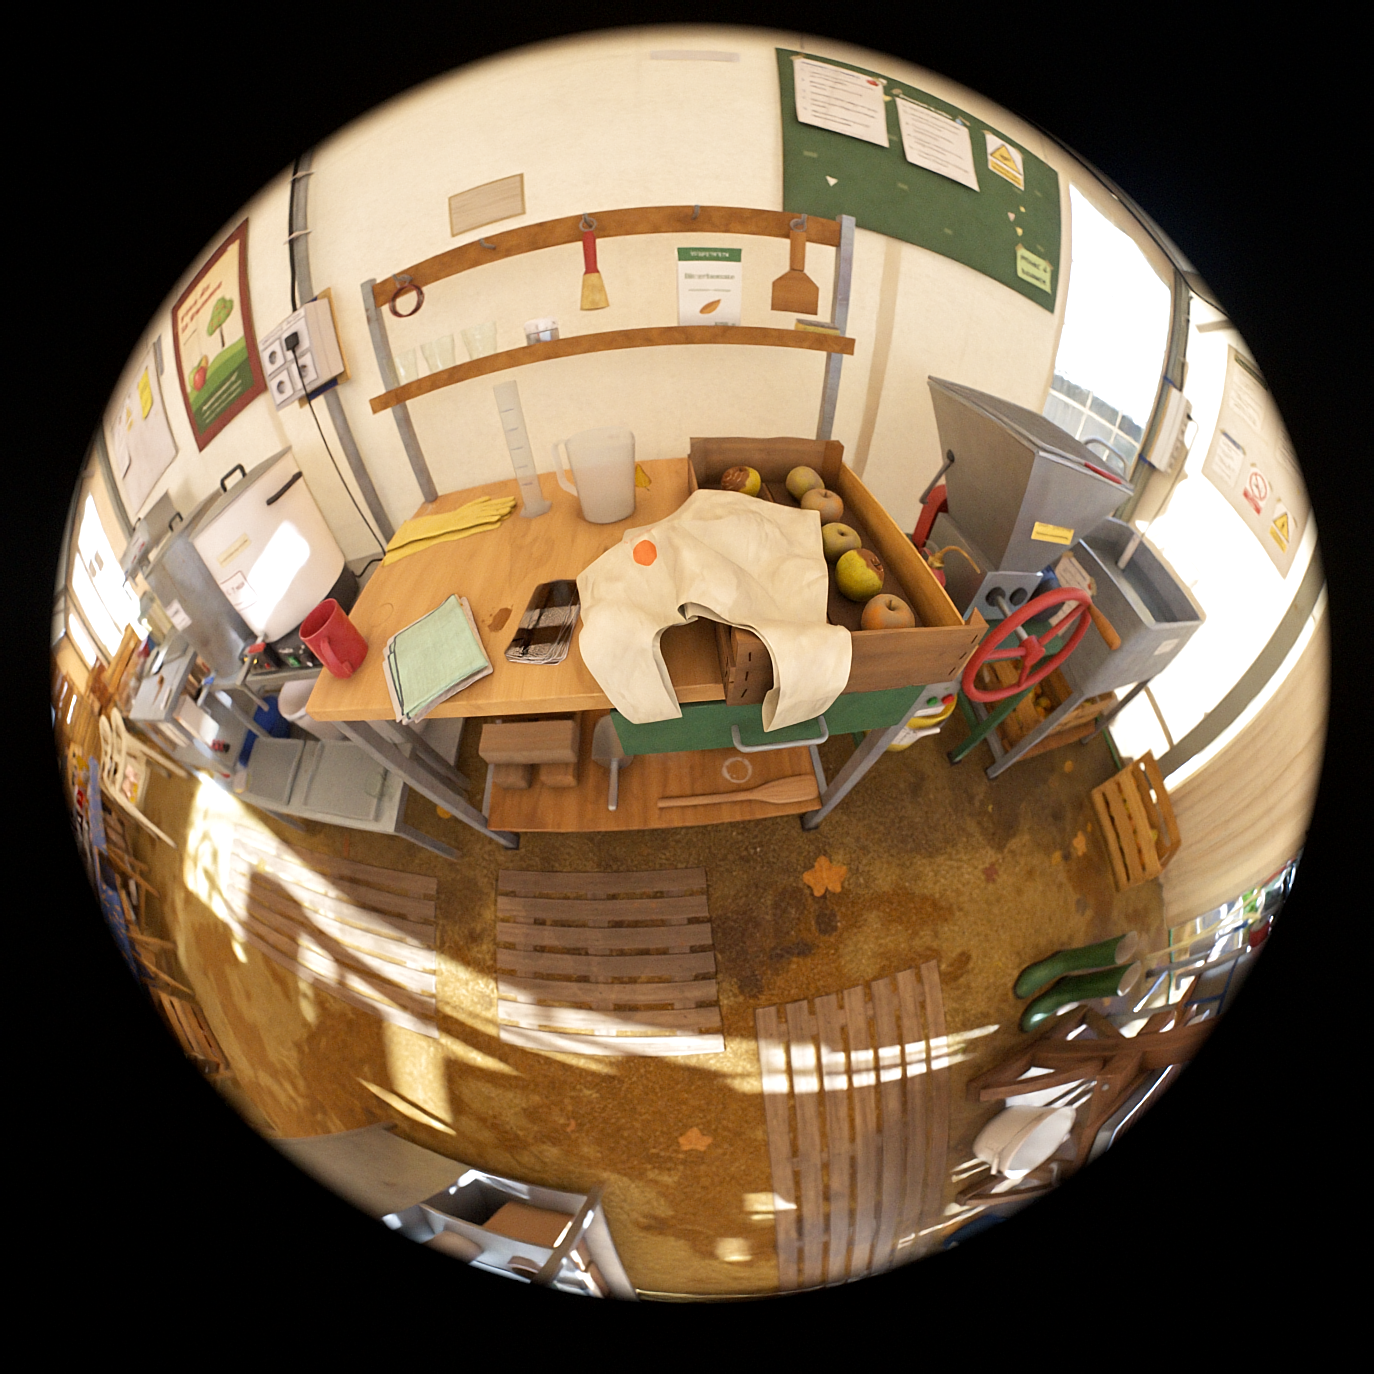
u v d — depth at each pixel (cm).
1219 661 52.9
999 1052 54.6
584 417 83.4
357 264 33.2
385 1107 39.4
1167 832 68.0
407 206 26.1
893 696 50.8
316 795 77.7
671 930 96.5
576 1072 67.0
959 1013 69.3
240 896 73.9
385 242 32.1
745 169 35.1
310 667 64.7
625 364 74.2
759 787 100.2
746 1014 80.0
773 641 34.9
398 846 106.5
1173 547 74.2
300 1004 55.3
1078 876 87.1
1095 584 66.6
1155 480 74.4
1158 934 52.4
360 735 52.1
